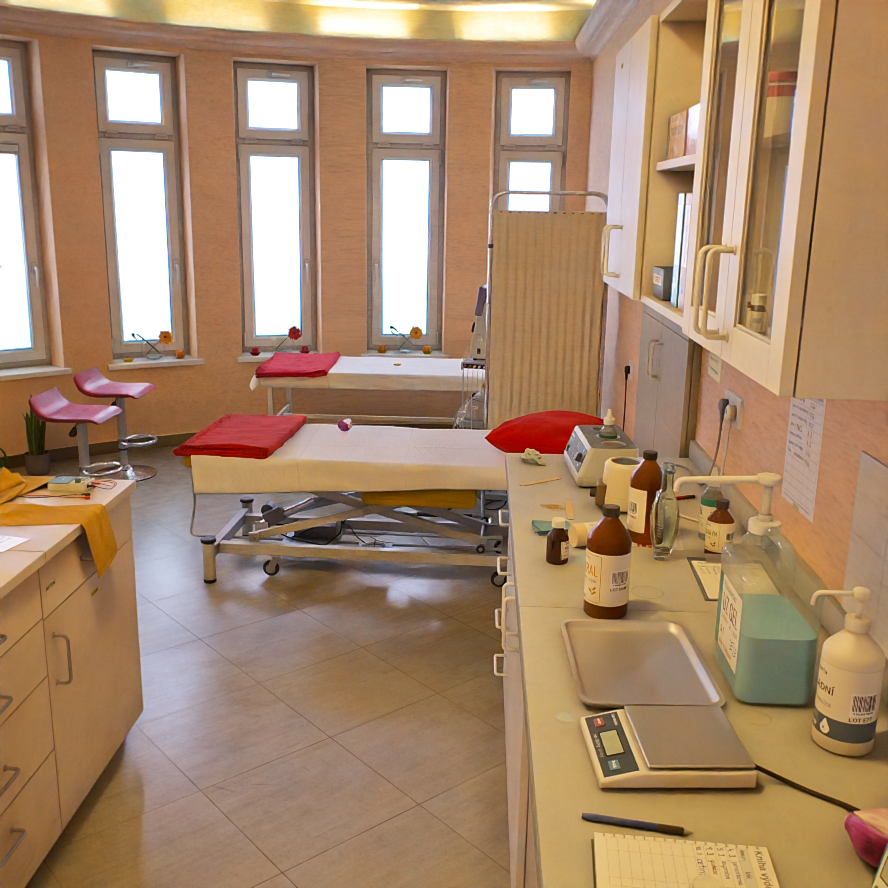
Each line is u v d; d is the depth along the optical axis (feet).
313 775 9.386
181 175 21.072
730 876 3.674
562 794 4.241
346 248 21.970
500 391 16.032
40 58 18.563
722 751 4.374
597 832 3.988
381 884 7.907
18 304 19.803
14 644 7.067
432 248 22.723
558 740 4.667
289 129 21.631
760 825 4.054
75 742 8.192
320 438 14.627
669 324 10.717
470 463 13.386
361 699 10.833
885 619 5.177
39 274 19.968
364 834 8.527
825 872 3.774
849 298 3.736
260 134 21.447
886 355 3.783
